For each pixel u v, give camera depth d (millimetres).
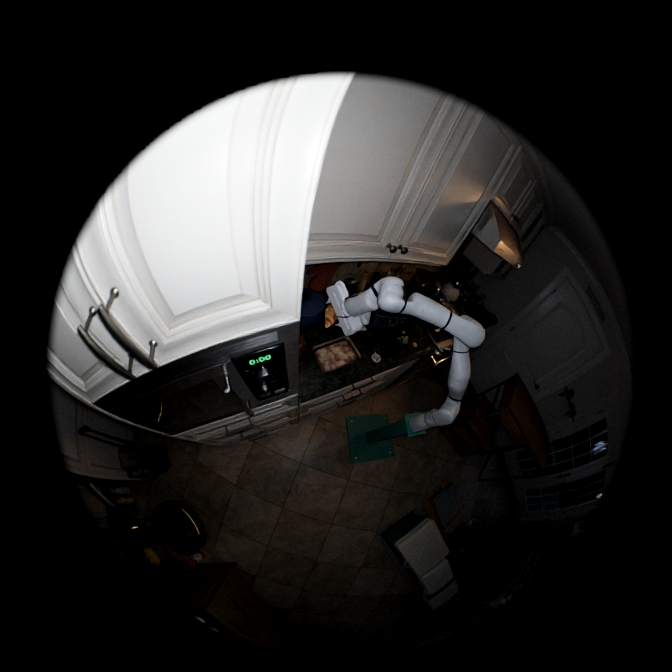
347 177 294
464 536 1217
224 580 462
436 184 343
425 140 177
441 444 1794
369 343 1002
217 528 923
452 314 463
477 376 2201
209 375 351
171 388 303
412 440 1748
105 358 95
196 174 56
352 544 1148
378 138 182
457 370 603
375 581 932
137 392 235
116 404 198
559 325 920
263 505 1172
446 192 377
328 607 665
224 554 793
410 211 449
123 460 601
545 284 934
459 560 1071
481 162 204
